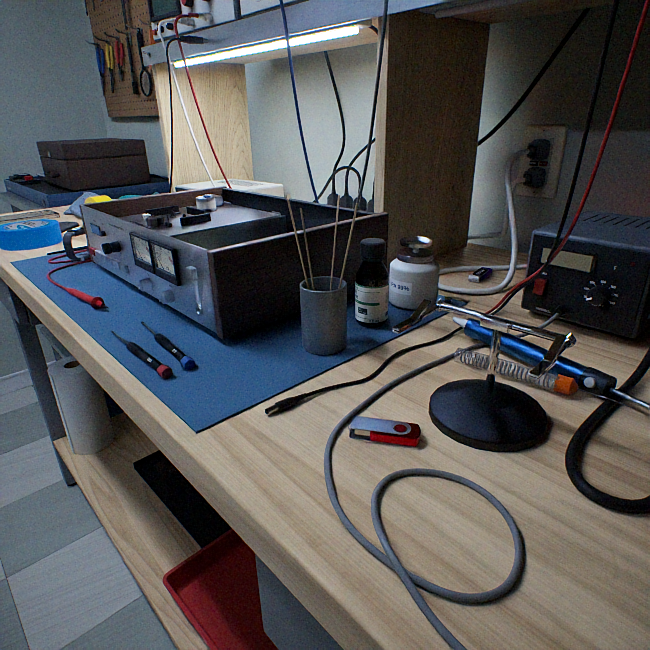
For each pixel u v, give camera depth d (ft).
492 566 0.847
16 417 6.443
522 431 1.143
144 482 4.305
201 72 3.678
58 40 6.221
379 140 2.130
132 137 6.305
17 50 5.967
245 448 1.165
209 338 1.732
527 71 2.447
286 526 0.941
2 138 6.122
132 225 1.978
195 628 3.063
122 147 5.043
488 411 1.178
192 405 1.331
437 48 2.161
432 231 2.555
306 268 1.826
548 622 0.753
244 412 1.306
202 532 3.764
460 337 1.707
